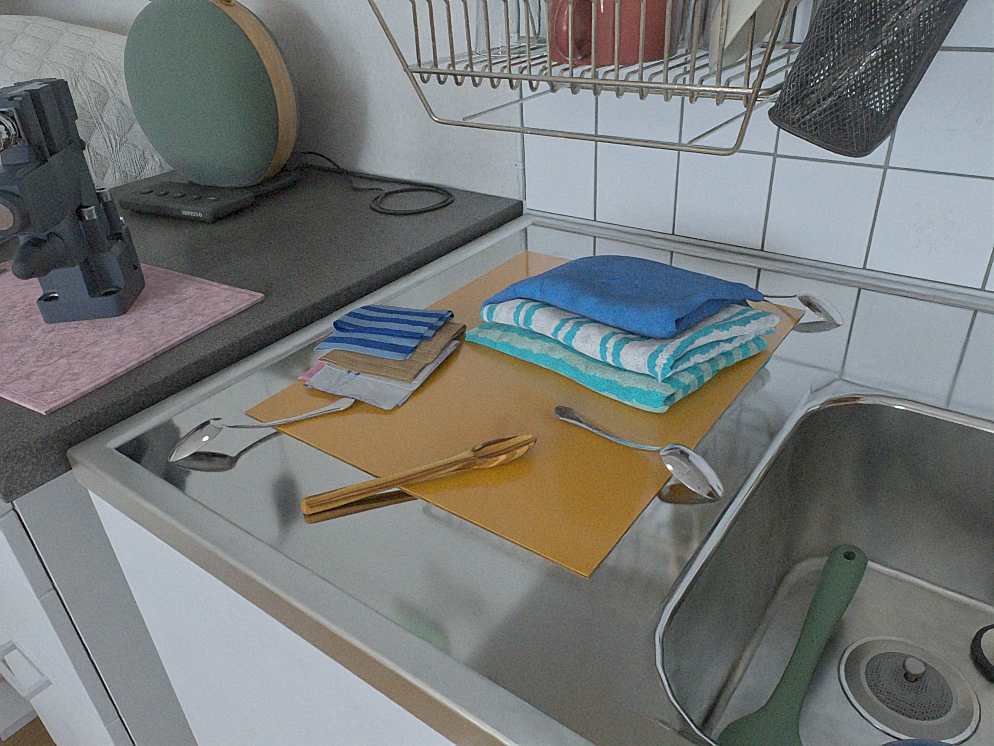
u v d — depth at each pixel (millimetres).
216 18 880
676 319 570
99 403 564
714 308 599
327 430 545
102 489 522
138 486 496
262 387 607
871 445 565
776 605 572
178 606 551
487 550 432
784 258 759
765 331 603
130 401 578
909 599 571
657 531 438
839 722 488
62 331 670
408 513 464
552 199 902
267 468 512
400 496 478
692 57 504
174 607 558
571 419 534
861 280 712
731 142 741
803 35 661
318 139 1120
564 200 892
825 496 585
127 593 810
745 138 731
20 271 587
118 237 727
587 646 370
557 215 907
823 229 724
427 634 382
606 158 833
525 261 804
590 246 836
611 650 368
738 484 470
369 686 398
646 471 484
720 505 454
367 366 603
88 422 555
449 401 570
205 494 491
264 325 666
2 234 574
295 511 471
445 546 437
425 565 424
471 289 749
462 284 765
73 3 1358
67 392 574
